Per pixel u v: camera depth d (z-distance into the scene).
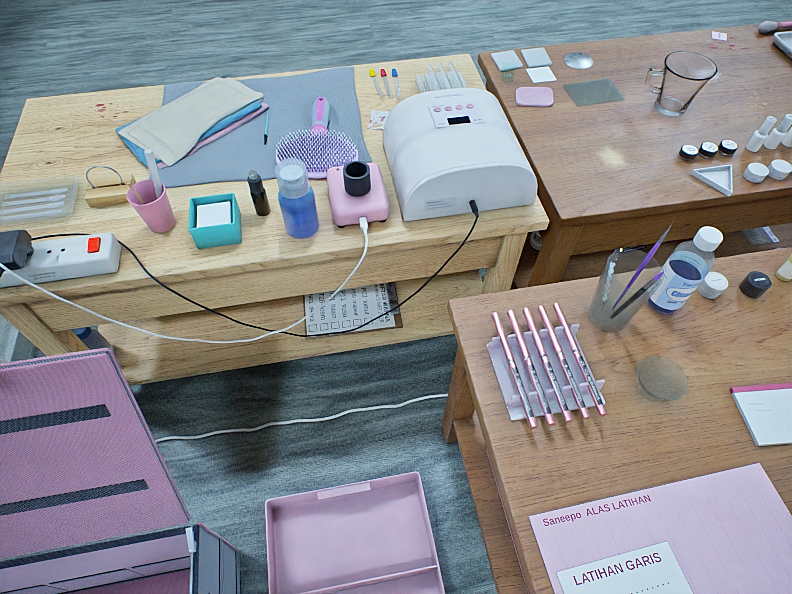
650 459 0.626
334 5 2.136
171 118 0.961
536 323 0.735
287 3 2.144
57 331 0.897
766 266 0.794
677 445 0.636
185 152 0.922
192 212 0.802
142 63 1.895
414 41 1.984
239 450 1.089
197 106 0.984
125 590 0.931
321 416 1.132
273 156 0.930
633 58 1.113
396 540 0.989
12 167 0.915
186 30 2.024
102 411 0.631
